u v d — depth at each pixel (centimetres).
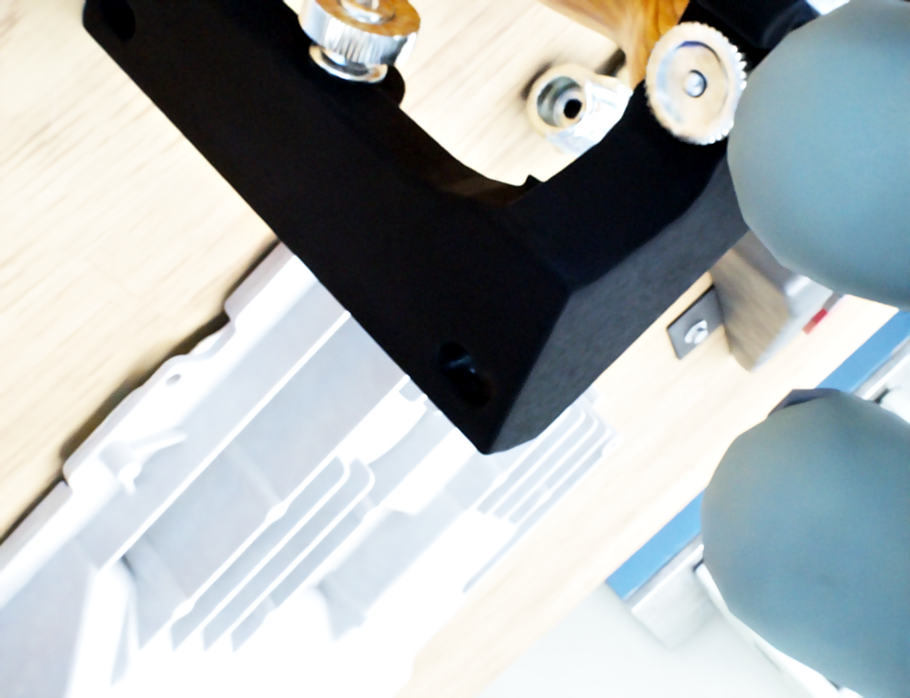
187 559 34.2
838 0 17.2
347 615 43.7
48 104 24.5
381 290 19.6
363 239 19.6
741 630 238.0
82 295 28.8
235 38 20.5
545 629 73.9
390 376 33.2
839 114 9.9
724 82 16.7
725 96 16.7
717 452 71.5
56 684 32.8
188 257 30.3
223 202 29.7
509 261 17.6
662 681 263.7
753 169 10.5
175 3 21.4
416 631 47.8
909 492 10.5
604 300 17.7
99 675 33.5
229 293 32.3
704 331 54.6
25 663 33.3
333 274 20.3
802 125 10.0
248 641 38.2
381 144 19.0
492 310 18.1
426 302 19.0
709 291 53.2
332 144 19.5
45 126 24.8
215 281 31.6
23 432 30.8
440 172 18.8
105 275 28.8
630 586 217.9
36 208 26.1
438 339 19.0
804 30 10.6
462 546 44.7
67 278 28.1
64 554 33.6
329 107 19.4
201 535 34.2
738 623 227.2
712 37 16.6
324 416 33.6
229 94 21.0
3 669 33.5
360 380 33.5
